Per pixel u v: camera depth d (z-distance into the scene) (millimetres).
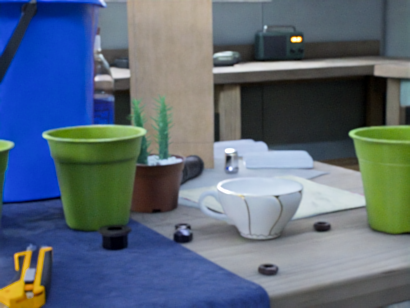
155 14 1236
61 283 716
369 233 884
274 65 3737
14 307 635
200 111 1263
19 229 903
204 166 1277
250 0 4092
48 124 1027
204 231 903
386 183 860
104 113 1271
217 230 906
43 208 1004
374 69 3671
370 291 752
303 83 4345
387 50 4567
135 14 1233
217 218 876
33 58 1002
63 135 933
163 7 1236
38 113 1017
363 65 3716
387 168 854
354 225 919
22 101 1005
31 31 995
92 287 704
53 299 675
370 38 4527
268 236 864
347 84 4496
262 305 685
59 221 938
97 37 1268
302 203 1019
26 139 1016
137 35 1239
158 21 1238
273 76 3478
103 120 1272
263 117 4251
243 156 1318
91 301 669
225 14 4041
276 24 4201
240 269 764
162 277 729
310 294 716
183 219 958
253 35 4141
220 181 1175
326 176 1205
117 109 3829
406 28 4413
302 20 4278
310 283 721
